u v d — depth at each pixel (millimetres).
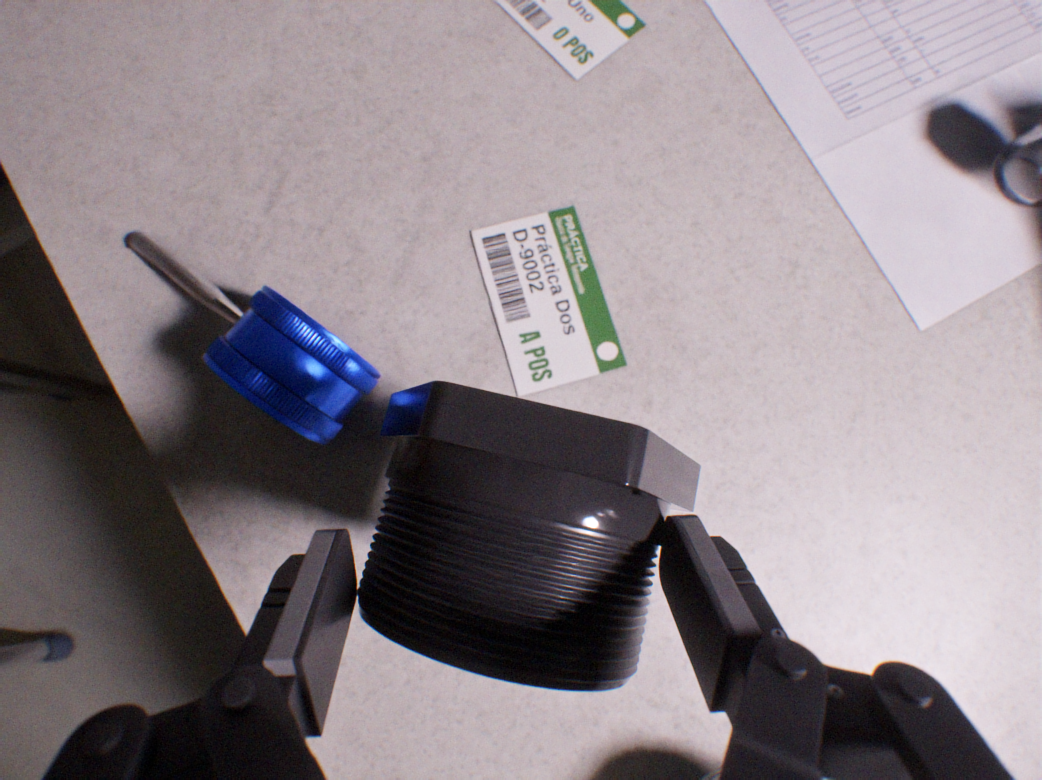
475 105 288
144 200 269
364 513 247
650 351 268
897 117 299
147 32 287
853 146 294
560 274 271
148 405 251
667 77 297
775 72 300
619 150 287
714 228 282
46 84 278
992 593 254
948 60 309
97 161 272
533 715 235
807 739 82
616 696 238
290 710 86
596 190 282
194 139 276
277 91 284
